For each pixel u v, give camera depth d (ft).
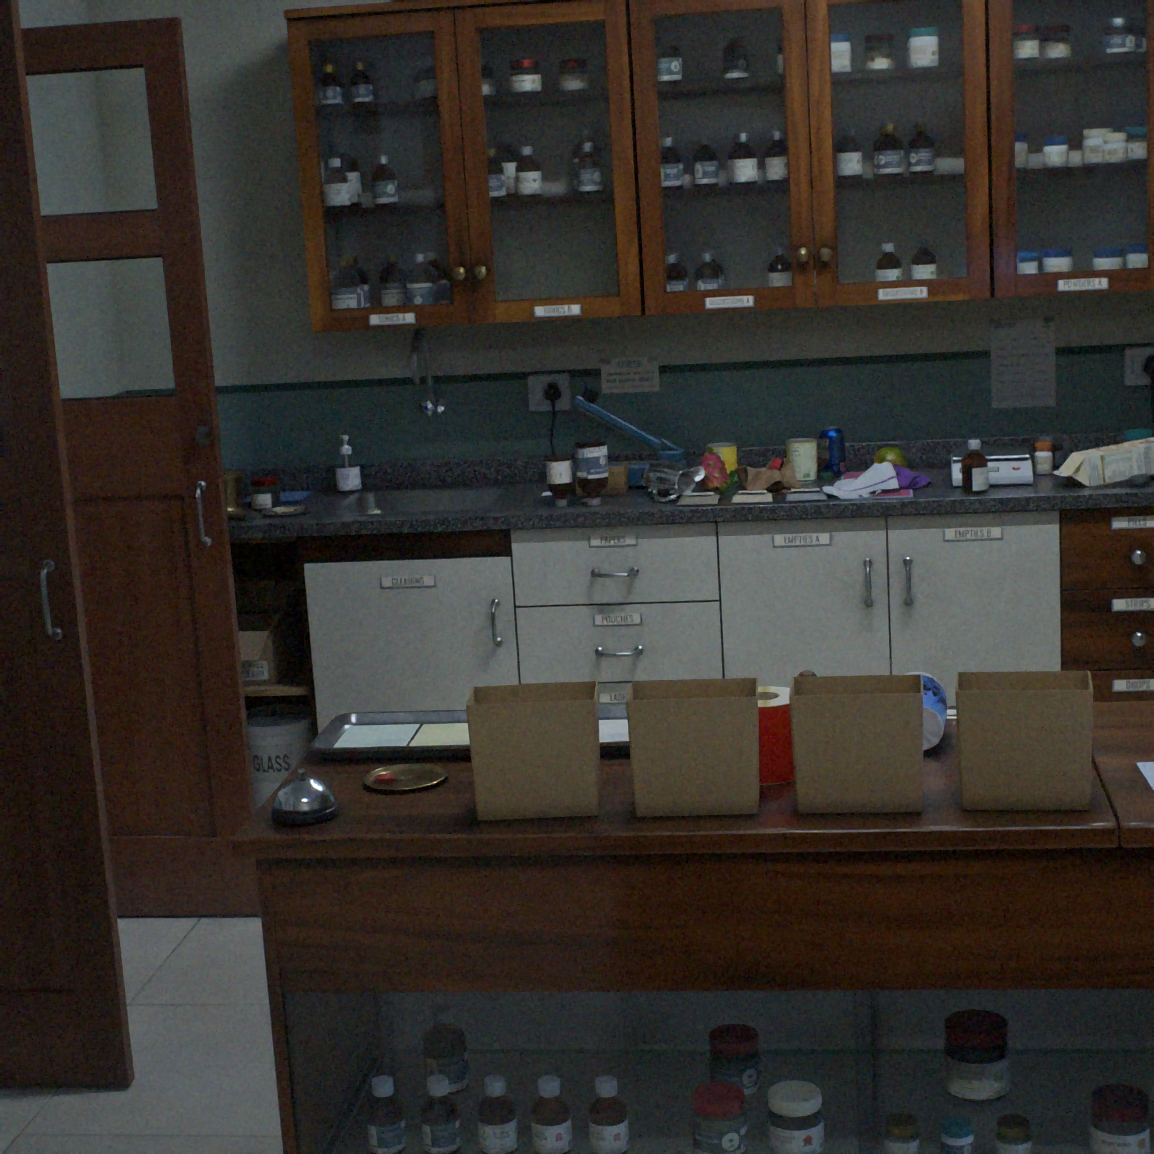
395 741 9.576
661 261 16.319
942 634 16.004
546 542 16.265
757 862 8.195
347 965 8.516
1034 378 17.062
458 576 16.415
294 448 18.013
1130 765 8.599
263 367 17.901
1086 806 8.047
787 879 8.193
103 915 12.897
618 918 8.319
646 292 16.384
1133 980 8.093
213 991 14.657
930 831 7.976
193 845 16.021
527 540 16.282
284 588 18.217
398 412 17.827
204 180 17.634
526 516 16.176
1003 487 16.063
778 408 17.393
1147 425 17.025
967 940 8.148
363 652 16.648
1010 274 15.990
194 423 15.326
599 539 16.202
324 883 8.455
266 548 18.164
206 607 15.608
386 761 9.322
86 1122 12.707
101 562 15.655
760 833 8.067
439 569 16.424
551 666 16.467
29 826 12.849
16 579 12.546
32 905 12.957
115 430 15.418
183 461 15.397
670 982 8.346
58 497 12.373
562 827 8.241
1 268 12.129
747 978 8.300
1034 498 15.633
